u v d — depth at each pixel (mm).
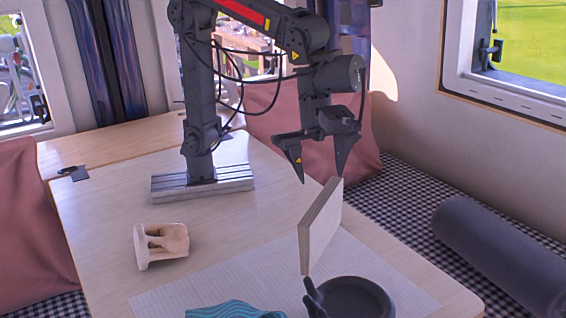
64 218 1011
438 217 1206
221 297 776
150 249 841
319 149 1416
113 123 1533
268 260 855
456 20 1338
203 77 942
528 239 1058
